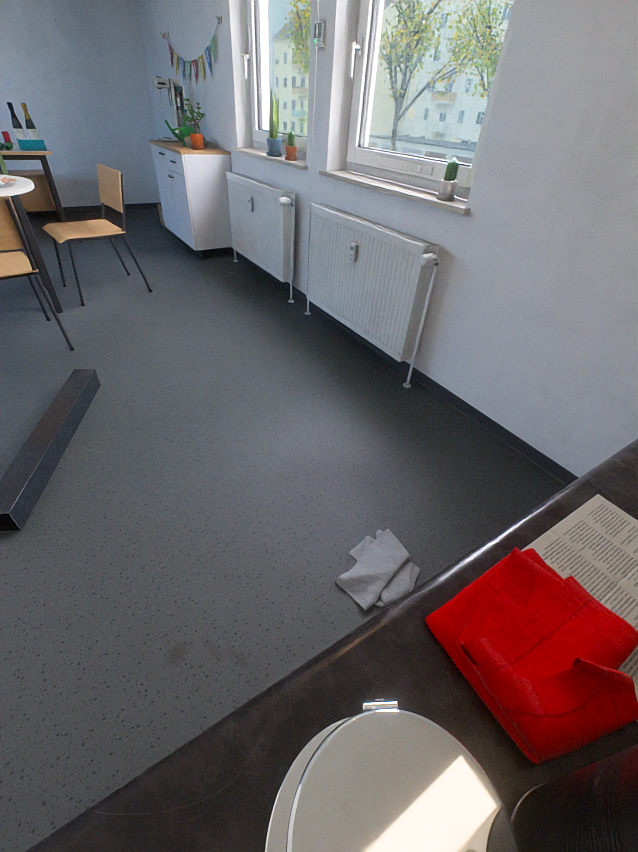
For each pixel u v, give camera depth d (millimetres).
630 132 1166
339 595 1241
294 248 2967
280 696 297
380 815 191
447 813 193
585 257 1362
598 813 175
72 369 2156
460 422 1979
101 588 1216
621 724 288
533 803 236
